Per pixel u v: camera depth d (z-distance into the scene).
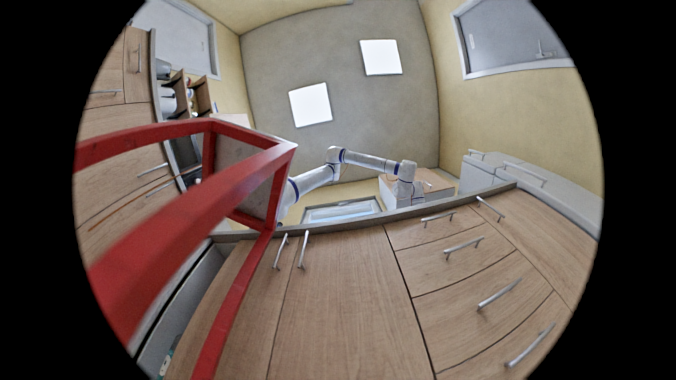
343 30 1.501
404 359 0.165
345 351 0.206
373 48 1.594
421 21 1.328
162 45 0.397
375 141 2.248
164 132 0.169
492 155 0.899
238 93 1.632
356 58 1.707
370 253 0.457
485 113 1.108
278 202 0.417
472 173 0.942
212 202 0.102
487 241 0.343
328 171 1.042
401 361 0.162
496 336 0.116
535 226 0.274
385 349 0.195
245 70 1.695
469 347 0.131
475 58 0.939
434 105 1.962
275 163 0.255
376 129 2.168
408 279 0.339
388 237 0.507
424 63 1.673
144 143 0.129
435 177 1.426
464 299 0.230
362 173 2.473
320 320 0.281
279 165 0.287
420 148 2.281
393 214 0.562
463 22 0.779
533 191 0.406
